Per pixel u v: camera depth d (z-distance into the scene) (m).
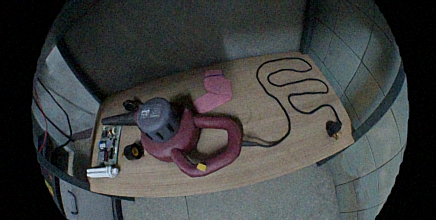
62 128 0.661
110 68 0.469
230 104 0.451
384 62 0.181
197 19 0.412
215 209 0.544
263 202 0.534
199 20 0.416
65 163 0.710
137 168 0.373
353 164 0.376
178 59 0.524
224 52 0.536
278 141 0.361
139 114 0.309
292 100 0.431
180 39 0.459
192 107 0.460
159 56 0.494
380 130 0.239
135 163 0.382
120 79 0.526
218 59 0.559
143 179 0.354
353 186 0.355
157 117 0.297
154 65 0.520
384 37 0.140
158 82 0.549
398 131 0.147
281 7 0.400
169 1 0.341
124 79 0.533
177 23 0.409
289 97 0.430
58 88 0.415
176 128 0.338
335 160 0.502
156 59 0.501
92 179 0.355
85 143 0.799
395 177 0.101
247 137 0.389
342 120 0.366
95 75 0.466
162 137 0.314
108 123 0.425
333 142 0.338
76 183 0.274
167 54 0.496
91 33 0.323
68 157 0.742
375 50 0.205
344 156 0.438
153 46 0.455
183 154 0.322
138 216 0.532
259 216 0.502
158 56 0.493
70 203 0.238
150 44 0.445
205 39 0.478
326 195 0.484
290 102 0.421
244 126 0.407
